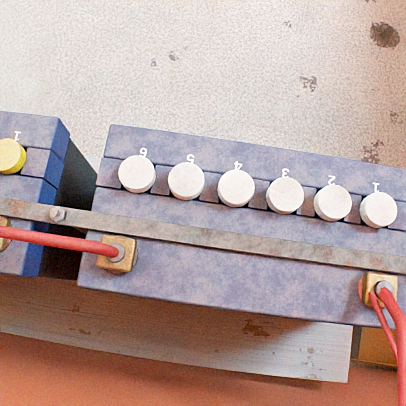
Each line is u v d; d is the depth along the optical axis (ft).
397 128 3.263
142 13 3.449
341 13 3.525
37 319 1.821
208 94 3.274
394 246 1.238
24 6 3.445
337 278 1.210
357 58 3.412
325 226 1.247
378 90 3.343
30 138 1.286
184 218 1.239
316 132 3.225
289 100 3.285
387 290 1.124
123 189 1.303
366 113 3.284
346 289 1.203
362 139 3.226
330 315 1.183
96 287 1.183
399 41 3.479
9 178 1.252
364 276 1.184
